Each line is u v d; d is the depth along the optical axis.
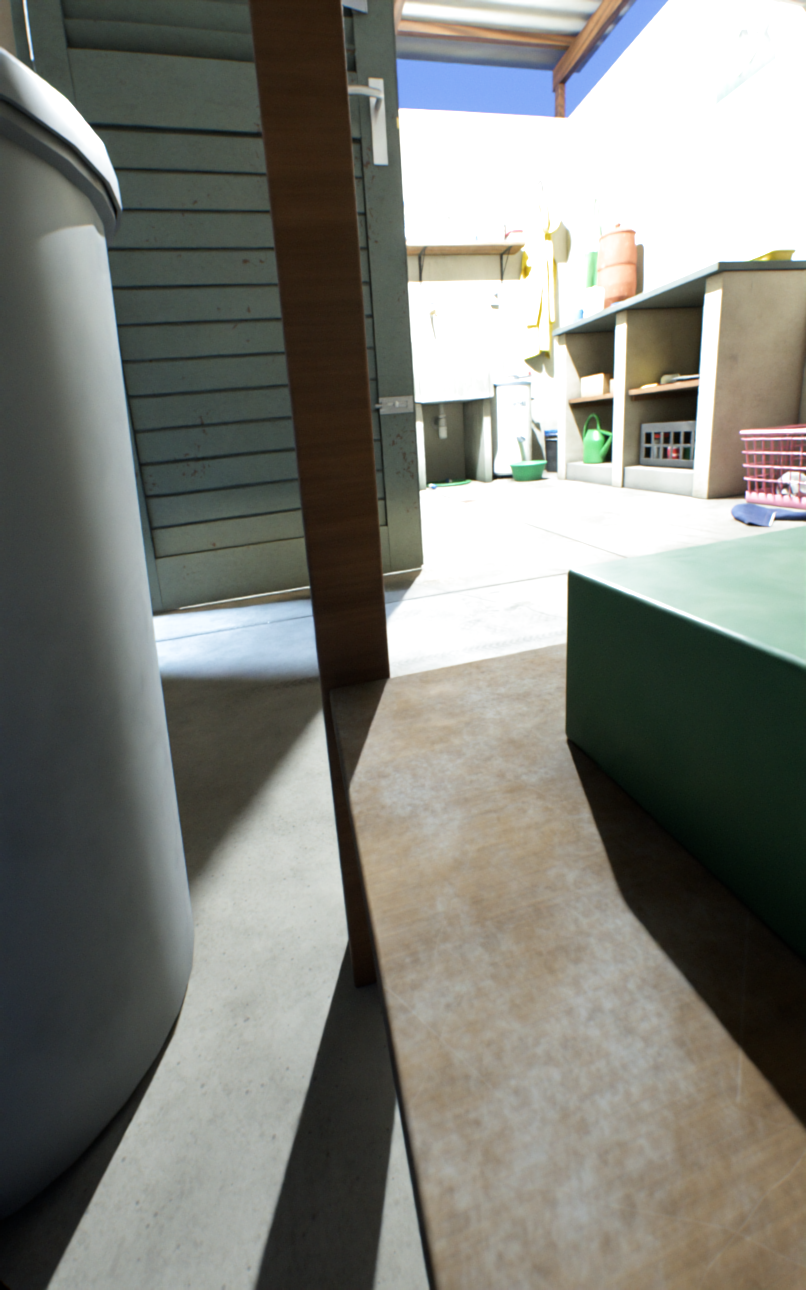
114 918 0.325
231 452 1.411
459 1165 0.115
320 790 0.653
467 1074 0.131
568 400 3.588
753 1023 0.136
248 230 1.312
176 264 1.283
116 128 1.198
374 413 1.500
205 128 1.236
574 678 0.251
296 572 1.523
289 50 0.268
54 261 0.268
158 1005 0.369
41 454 0.263
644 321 2.886
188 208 1.266
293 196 0.283
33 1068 0.289
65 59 1.135
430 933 0.170
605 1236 0.103
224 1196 0.303
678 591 0.201
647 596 0.199
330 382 0.308
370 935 0.183
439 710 0.305
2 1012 0.273
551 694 0.311
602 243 3.347
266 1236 0.286
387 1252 0.276
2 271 0.240
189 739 0.796
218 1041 0.383
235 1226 0.291
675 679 0.185
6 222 0.240
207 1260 0.279
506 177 4.002
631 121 3.352
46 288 0.263
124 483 0.337
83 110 1.163
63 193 0.275
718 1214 0.104
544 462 3.785
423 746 0.272
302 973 0.428
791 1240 0.099
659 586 0.209
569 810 0.218
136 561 0.351
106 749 0.312
